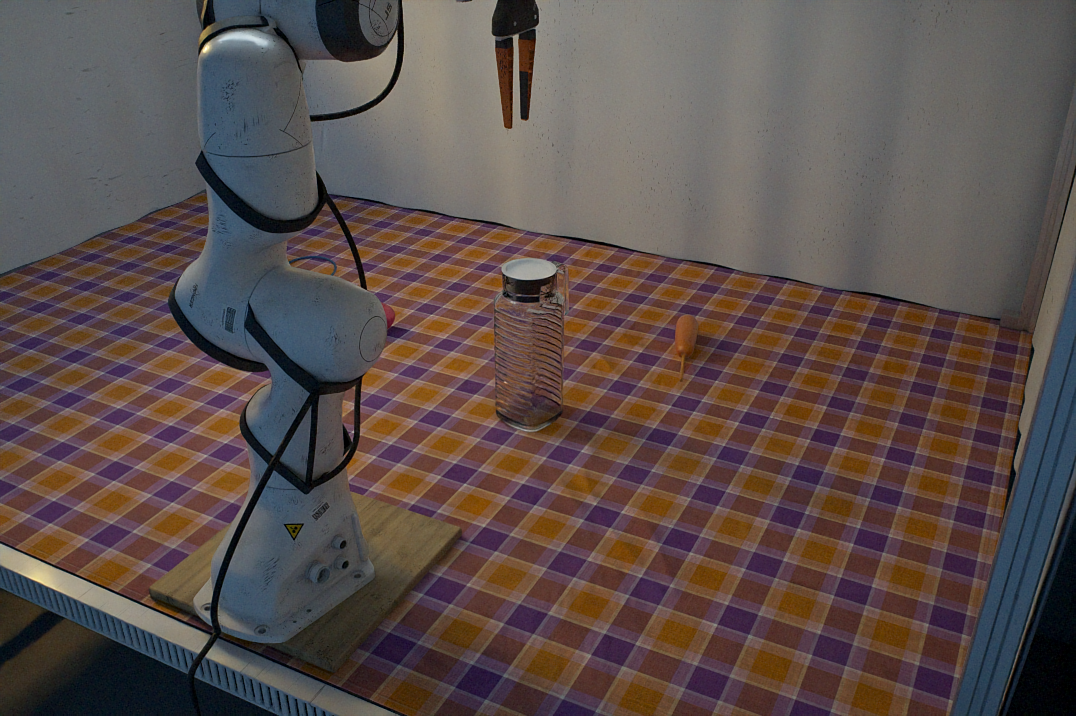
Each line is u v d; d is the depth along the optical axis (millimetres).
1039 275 1814
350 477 1447
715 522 1359
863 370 1731
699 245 2133
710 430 1561
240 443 1524
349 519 1205
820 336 1843
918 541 1323
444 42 2197
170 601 1207
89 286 2026
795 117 1928
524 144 2210
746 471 1464
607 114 2105
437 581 1252
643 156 2100
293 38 990
